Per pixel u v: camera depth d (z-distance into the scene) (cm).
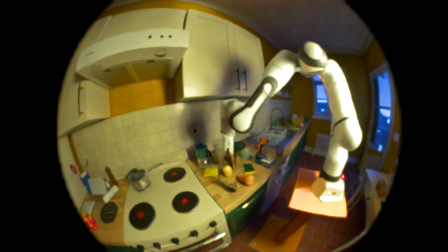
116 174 38.6
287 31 103.1
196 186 50.4
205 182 54.4
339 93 18.4
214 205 37.7
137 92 48.6
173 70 49.4
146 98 54.4
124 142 45.6
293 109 237.6
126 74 27.9
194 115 81.6
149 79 49.1
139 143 54.4
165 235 17.5
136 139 52.5
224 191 47.0
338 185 20.6
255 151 89.5
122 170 43.3
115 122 39.1
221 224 35.7
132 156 50.4
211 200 40.7
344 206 12.6
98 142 27.6
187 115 77.6
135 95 48.0
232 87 63.9
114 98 35.9
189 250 18.1
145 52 21.3
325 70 19.3
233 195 43.9
